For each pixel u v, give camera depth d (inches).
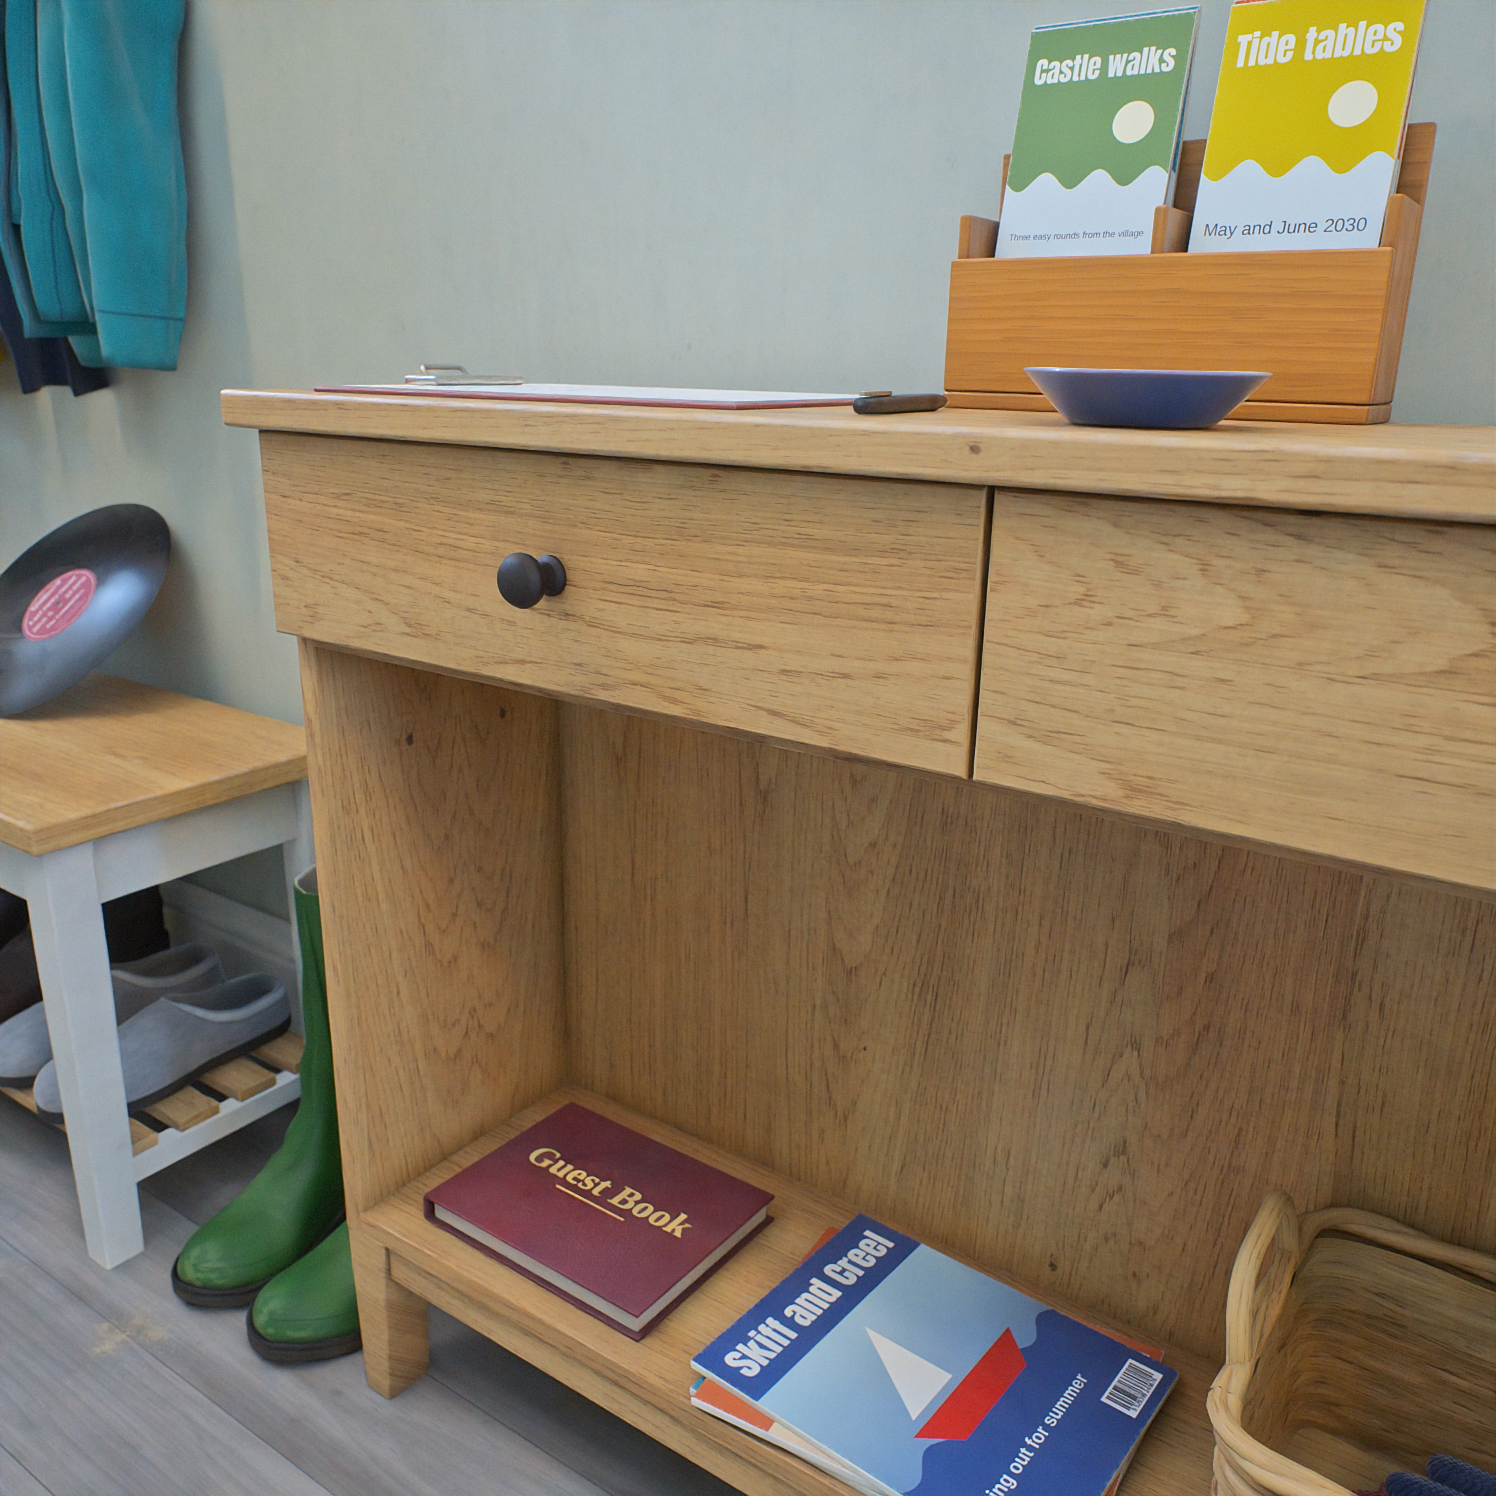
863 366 36.24
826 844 38.81
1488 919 28.74
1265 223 26.94
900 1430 31.90
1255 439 19.46
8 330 55.19
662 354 40.11
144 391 56.50
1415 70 25.64
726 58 36.46
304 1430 41.04
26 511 64.76
